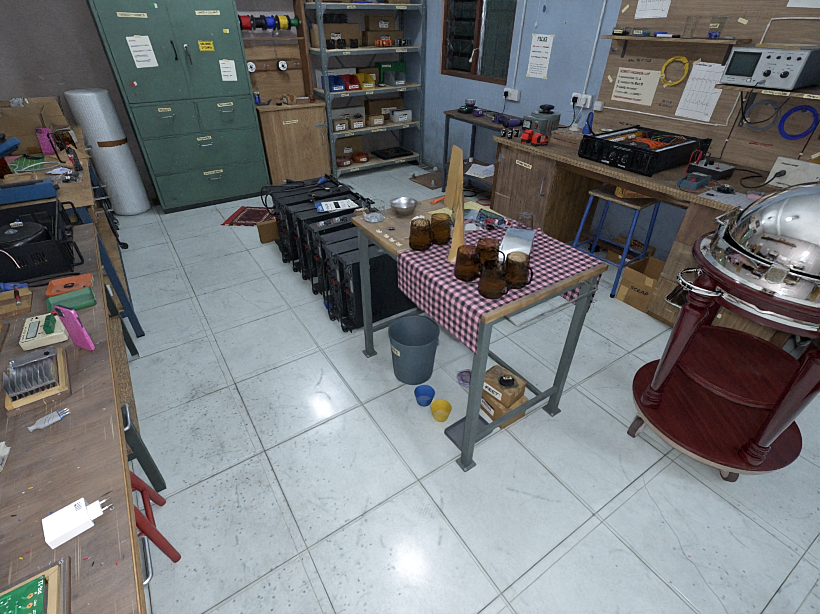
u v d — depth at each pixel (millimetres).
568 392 2212
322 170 4758
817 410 2129
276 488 1763
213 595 1447
